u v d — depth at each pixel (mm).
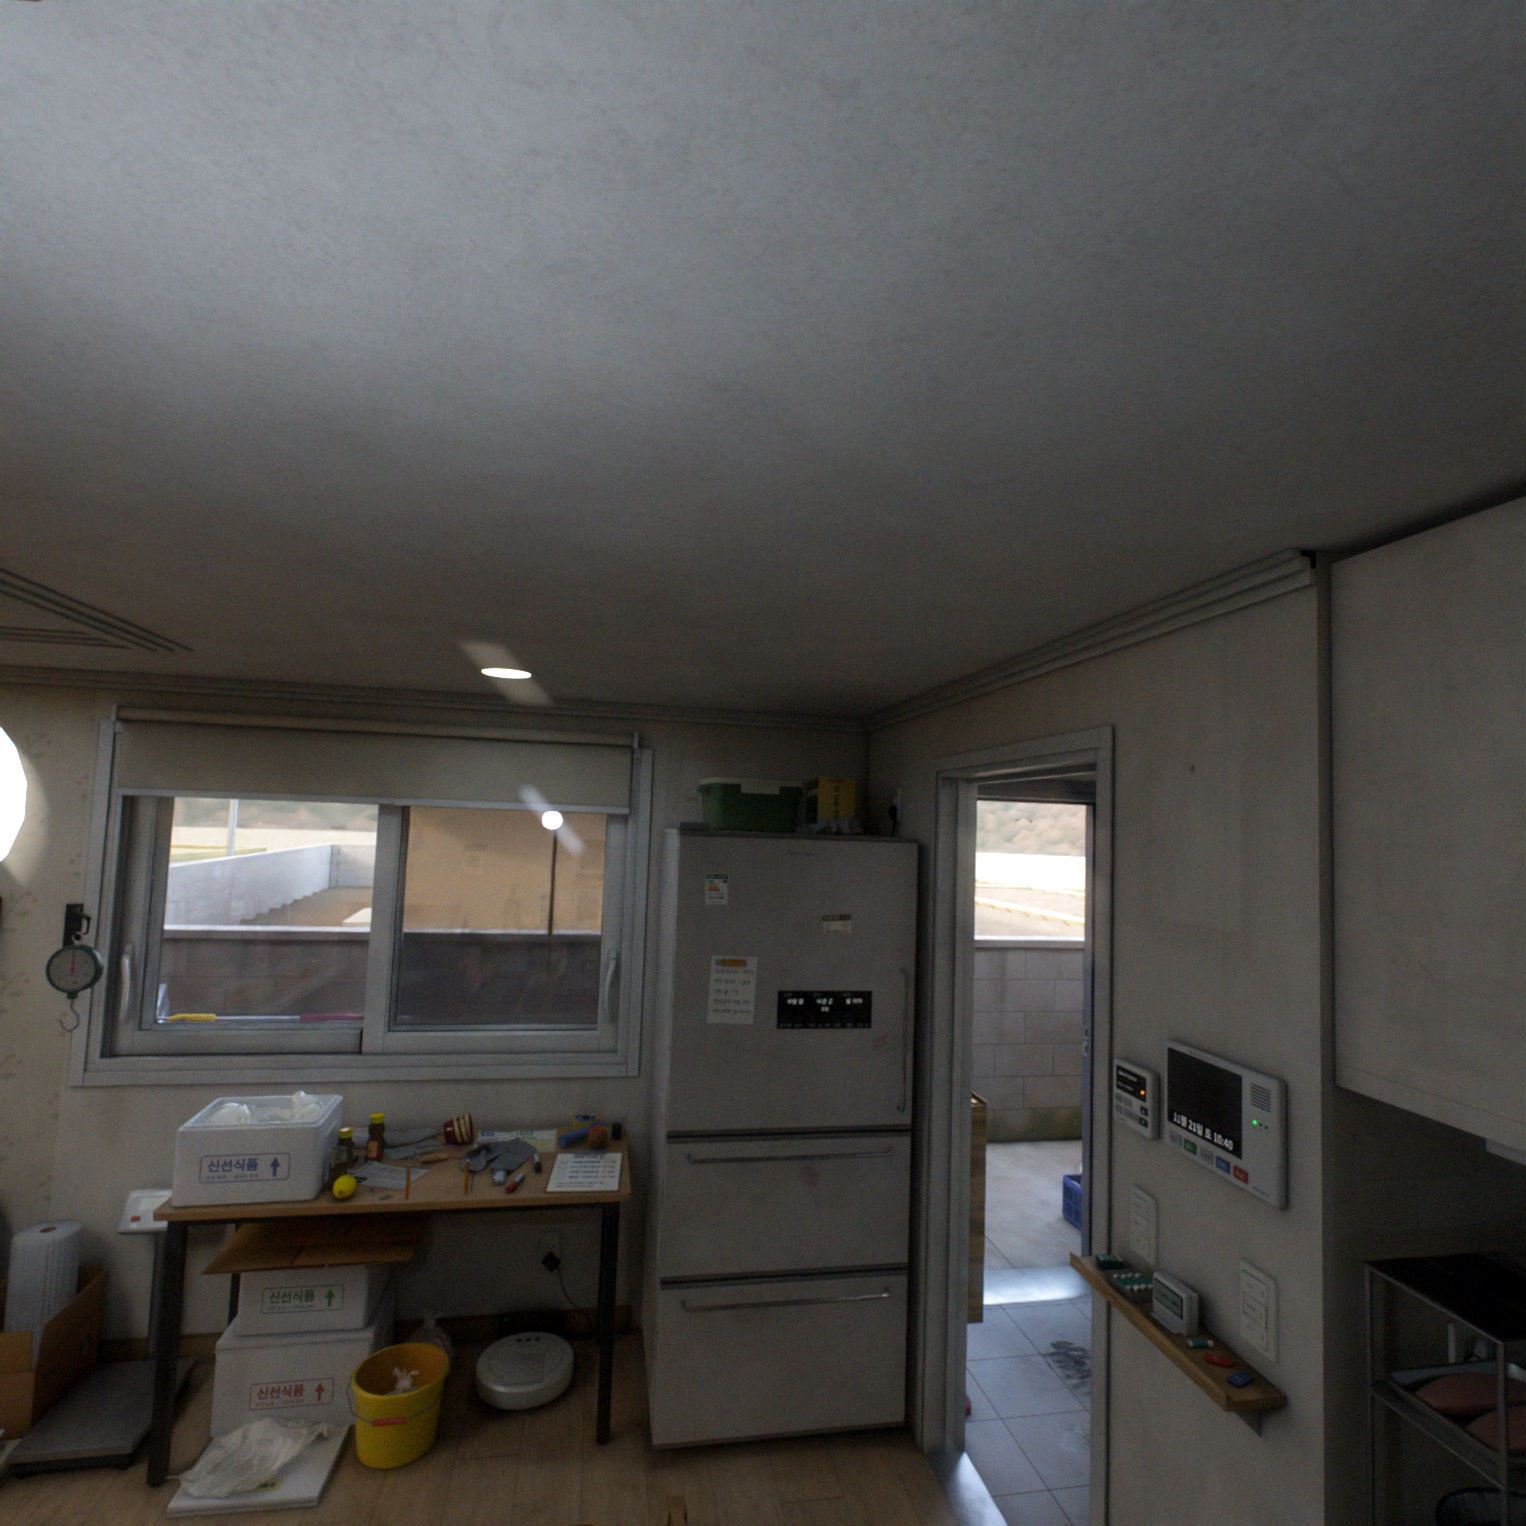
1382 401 869
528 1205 2584
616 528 1327
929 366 834
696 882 2609
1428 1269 1203
